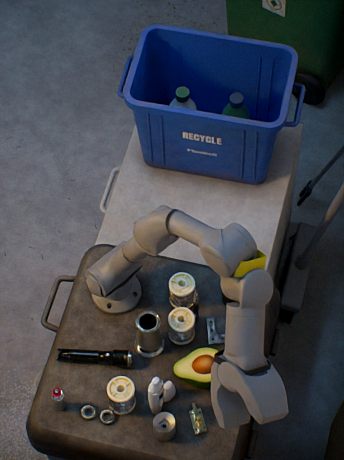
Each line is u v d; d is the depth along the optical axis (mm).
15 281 3337
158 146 2868
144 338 2426
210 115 2689
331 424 3100
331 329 3256
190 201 2914
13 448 3079
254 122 2679
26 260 3373
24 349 3227
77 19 3841
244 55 2836
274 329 2549
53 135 3600
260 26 3541
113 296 2500
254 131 2694
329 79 3610
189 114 2692
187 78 2942
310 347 3228
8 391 3163
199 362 2396
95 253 2603
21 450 3077
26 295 3314
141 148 2928
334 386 3168
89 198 3481
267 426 3109
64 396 2427
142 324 2449
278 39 3541
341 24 3370
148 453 2363
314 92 3582
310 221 3438
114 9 3863
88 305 2536
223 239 1924
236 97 2823
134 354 2476
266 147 2773
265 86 2906
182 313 2455
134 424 2395
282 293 3201
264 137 2732
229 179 2935
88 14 3852
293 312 3211
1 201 3477
